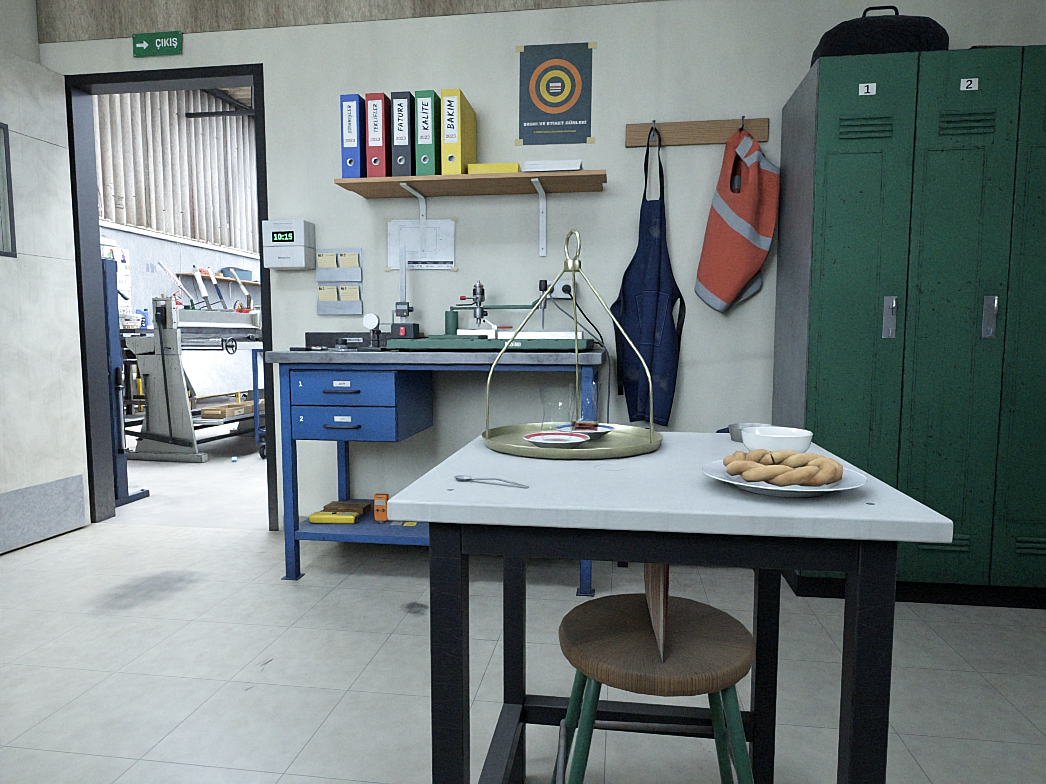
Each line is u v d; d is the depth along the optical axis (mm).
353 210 2920
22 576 2518
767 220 2574
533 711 1317
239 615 2168
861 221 2163
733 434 1180
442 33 2799
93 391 3207
